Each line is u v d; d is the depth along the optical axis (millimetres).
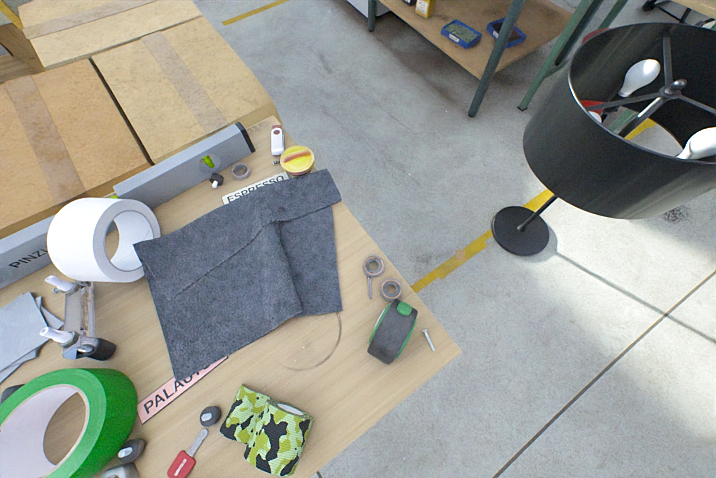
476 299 1208
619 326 1157
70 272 358
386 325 331
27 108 688
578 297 1205
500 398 1060
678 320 1165
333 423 350
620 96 843
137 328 399
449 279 1245
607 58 845
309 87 1736
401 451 1000
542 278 1240
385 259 434
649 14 1933
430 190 1428
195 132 658
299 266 427
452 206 1390
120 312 408
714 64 778
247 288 415
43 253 422
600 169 687
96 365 381
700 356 1113
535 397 1060
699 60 792
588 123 656
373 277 423
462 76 1754
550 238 1314
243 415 343
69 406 363
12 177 612
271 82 1759
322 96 1704
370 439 1015
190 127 664
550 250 1291
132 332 397
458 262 1274
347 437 344
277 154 509
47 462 340
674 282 1226
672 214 1353
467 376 1091
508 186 1431
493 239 1317
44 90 714
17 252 401
